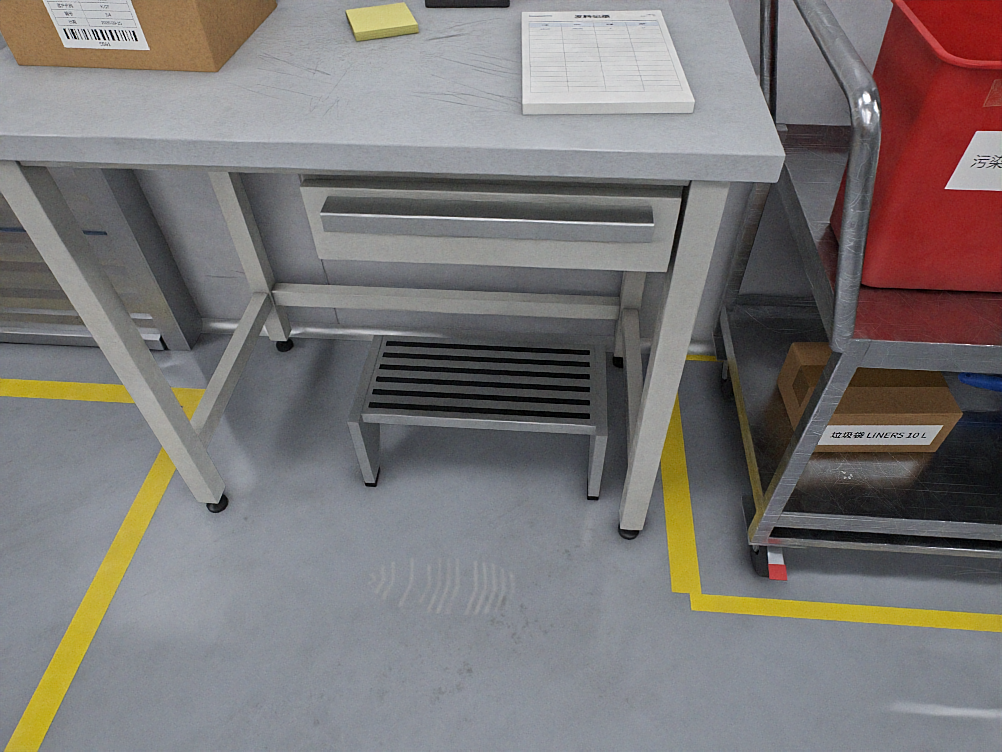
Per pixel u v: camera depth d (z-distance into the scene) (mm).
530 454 1387
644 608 1166
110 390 1524
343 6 899
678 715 1051
